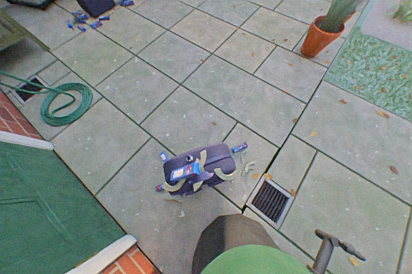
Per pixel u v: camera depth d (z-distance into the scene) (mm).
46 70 1129
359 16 1288
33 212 503
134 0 1466
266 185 789
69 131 922
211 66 1100
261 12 1337
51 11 1431
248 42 1190
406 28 1134
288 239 682
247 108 952
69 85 1048
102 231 621
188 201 751
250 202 740
